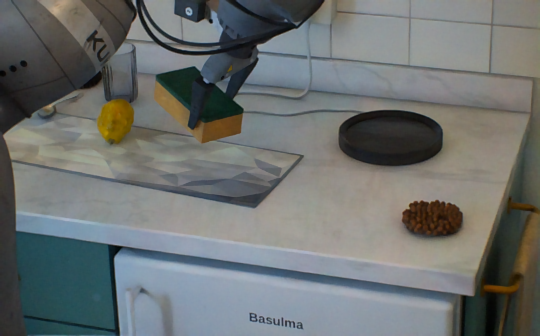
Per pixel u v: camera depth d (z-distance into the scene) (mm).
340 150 2316
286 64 2544
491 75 2435
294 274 2068
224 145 2340
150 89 2579
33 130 2418
